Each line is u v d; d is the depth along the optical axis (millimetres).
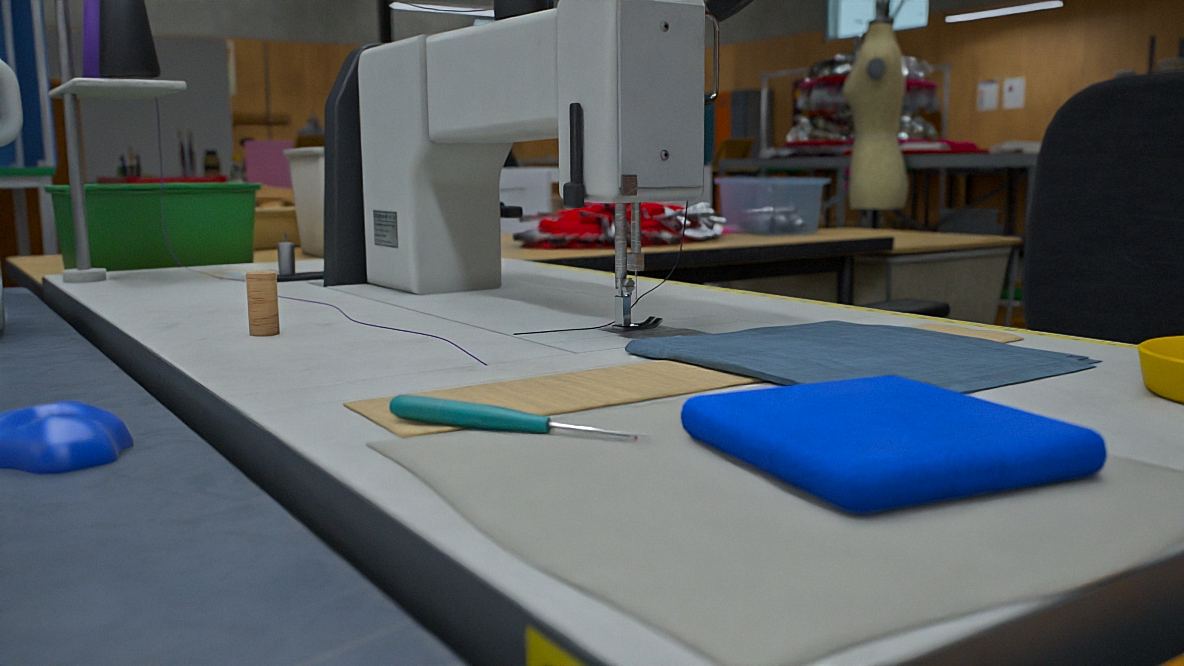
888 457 352
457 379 592
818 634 263
